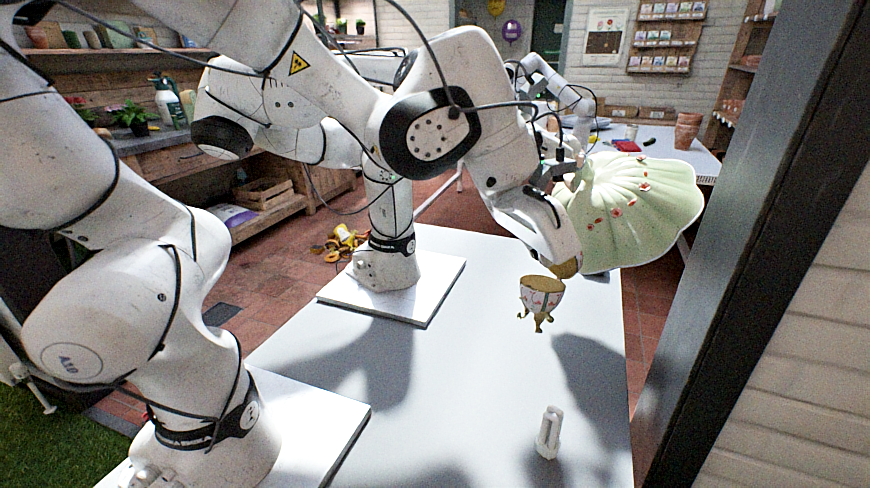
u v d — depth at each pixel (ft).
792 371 1.545
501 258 3.806
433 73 1.275
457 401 2.288
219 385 1.560
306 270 8.364
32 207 1.084
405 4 12.914
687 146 7.639
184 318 1.291
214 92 2.027
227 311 7.097
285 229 10.226
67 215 1.165
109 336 1.065
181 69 8.954
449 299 3.200
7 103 1.019
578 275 3.521
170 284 1.253
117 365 1.103
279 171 10.765
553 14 23.957
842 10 1.045
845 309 1.372
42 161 1.068
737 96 9.545
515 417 2.189
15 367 4.779
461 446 2.034
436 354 2.634
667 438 1.884
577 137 6.816
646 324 6.708
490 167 1.447
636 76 11.495
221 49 1.114
